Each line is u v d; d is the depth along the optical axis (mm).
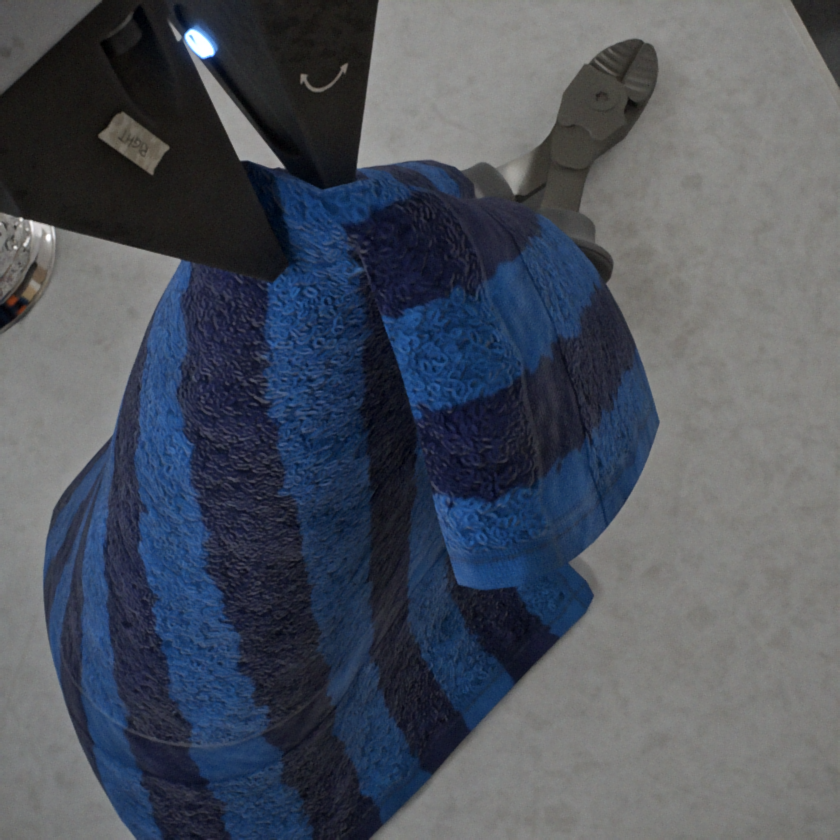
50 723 443
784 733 437
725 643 446
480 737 439
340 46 235
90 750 400
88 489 420
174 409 289
